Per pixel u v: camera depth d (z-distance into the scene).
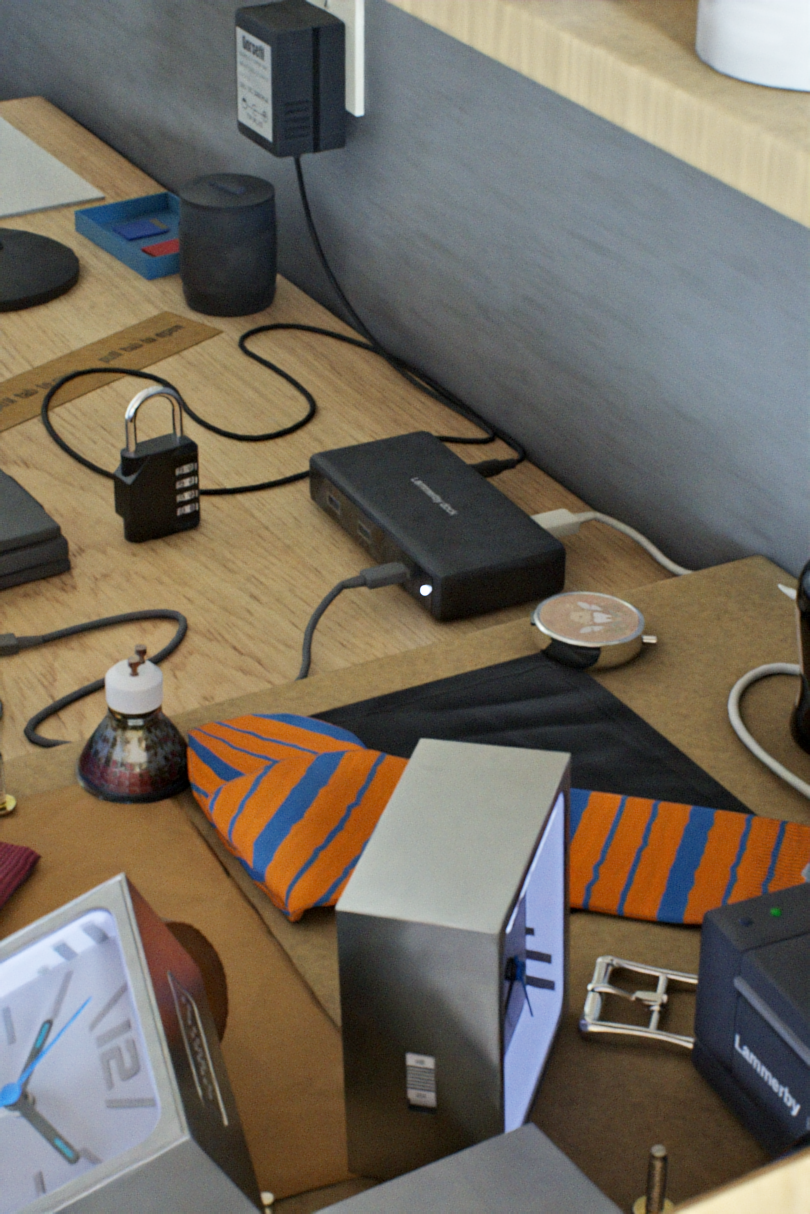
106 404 1.483
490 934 0.805
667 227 1.264
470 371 1.474
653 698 1.134
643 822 1.045
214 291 1.582
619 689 1.141
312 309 1.605
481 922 0.809
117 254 1.670
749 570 1.236
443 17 0.794
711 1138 0.886
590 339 1.351
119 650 1.245
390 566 1.279
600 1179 0.868
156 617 1.271
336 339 1.566
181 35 1.717
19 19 1.973
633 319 1.310
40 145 1.858
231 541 1.341
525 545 1.277
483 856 0.841
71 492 1.388
